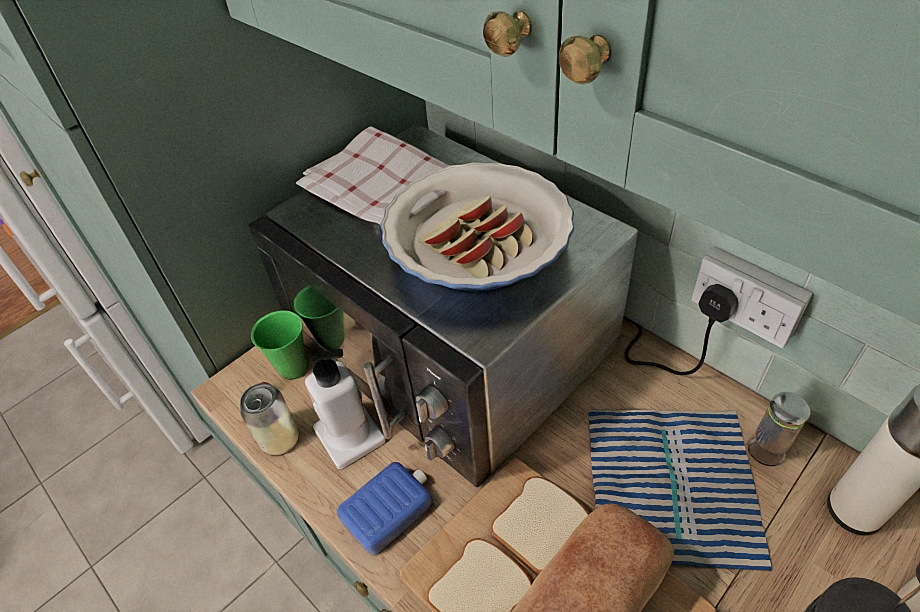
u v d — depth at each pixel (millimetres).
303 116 991
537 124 540
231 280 1041
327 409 879
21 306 2581
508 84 537
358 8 629
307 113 993
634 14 416
